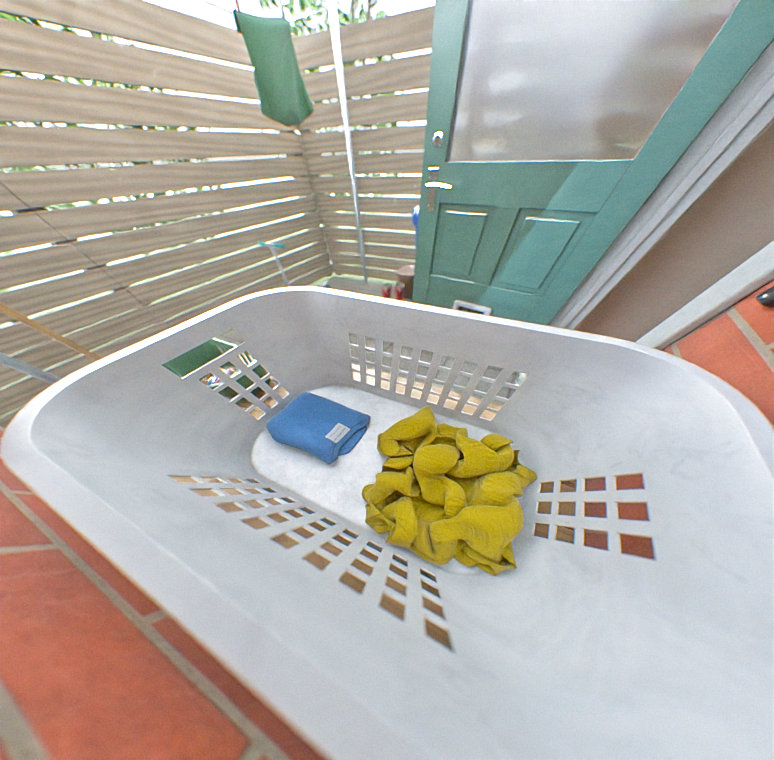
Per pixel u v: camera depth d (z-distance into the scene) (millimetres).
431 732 91
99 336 1311
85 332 1259
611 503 227
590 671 150
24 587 146
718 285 314
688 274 1075
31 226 992
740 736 104
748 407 184
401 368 1547
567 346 267
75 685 113
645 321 1304
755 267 276
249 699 144
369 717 89
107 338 1342
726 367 266
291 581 147
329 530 267
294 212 1971
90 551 202
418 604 185
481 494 320
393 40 1226
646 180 713
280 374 445
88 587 167
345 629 125
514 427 399
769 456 156
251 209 1682
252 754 119
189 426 328
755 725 104
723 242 954
